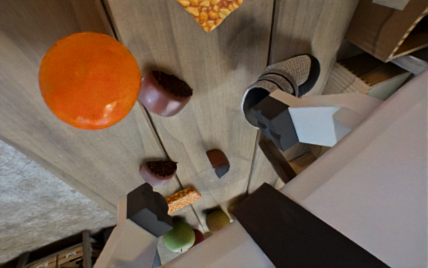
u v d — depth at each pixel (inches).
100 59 3.76
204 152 11.17
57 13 4.29
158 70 6.58
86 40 3.79
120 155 8.81
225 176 14.49
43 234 71.17
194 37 6.23
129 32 5.35
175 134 9.21
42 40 4.54
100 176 9.32
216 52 6.94
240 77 8.21
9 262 77.21
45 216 62.85
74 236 82.30
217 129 10.12
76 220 72.48
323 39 8.33
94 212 72.84
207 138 10.35
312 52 8.68
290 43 7.84
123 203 3.08
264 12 6.43
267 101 3.21
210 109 8.91
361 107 2.05
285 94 3.08
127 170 9.78
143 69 6.36
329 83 10.71
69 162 7.88
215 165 10.38
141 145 8.88
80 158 7.98
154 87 6.31
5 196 49.06
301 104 2.70
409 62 8.23
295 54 8.39
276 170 11.32
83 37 3.84
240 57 7.48
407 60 8.28
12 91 5.07
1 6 3.87
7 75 4.76
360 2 7.38
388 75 8.78
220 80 7.94
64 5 4.24
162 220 2.98
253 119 7.86
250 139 12.06
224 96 8.66
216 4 5.14
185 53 6.53
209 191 15.42
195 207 16.92
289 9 6.65
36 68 4.93
